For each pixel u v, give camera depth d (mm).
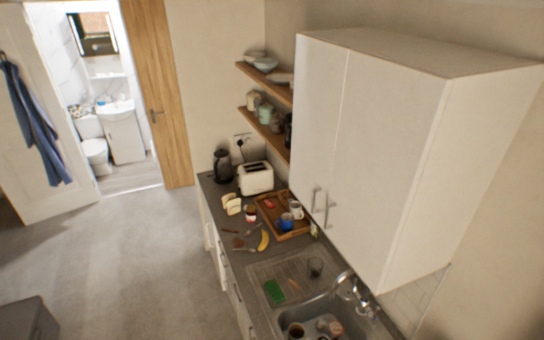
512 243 774
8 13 2328
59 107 2807
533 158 689
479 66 600
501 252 807
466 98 572
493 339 886
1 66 2371
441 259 934
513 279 792
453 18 791
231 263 1587
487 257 847
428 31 867
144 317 2265
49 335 1955
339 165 918
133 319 2253
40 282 2535
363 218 860
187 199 3469
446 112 571
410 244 800
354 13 1138
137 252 2804
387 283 873
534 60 638
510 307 816
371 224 830
